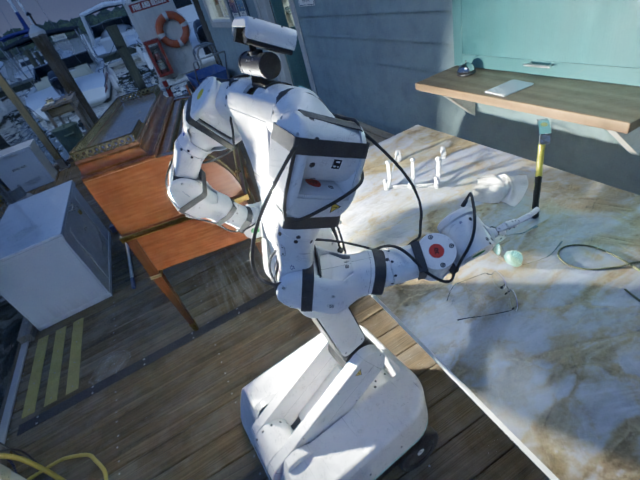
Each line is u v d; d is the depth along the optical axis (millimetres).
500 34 1632
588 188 1210
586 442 670
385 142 1857
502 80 1621
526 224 1149
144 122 1880
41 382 2280
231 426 1739
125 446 1793
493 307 942
